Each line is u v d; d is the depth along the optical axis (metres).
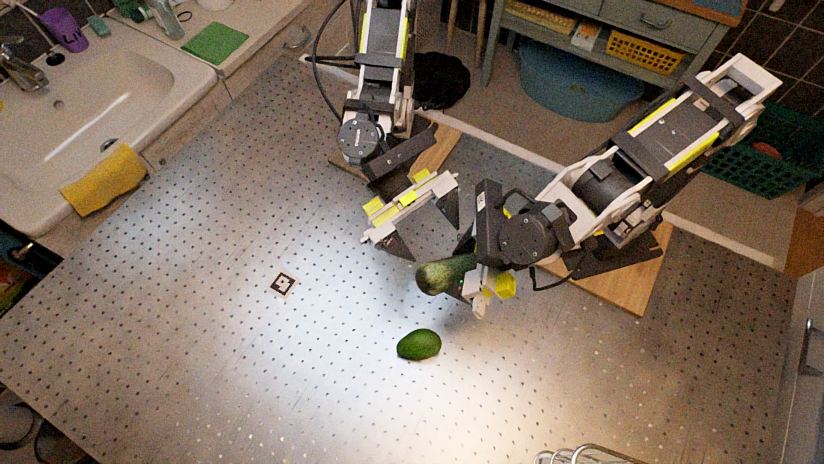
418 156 1.057
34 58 1.215
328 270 0.932
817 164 1.844
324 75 1.211
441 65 2.272
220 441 0.775
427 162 1.051
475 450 0.770
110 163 1.044
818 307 1.045
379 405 0.805
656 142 0.553
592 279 0.909
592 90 2.356
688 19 1.589
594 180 0.547
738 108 0.592
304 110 1.149
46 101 1.165
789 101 1.952
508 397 0.813
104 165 1.041
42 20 1.161
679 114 0.558
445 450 0.770
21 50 1.180
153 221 0.987
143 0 1.338
